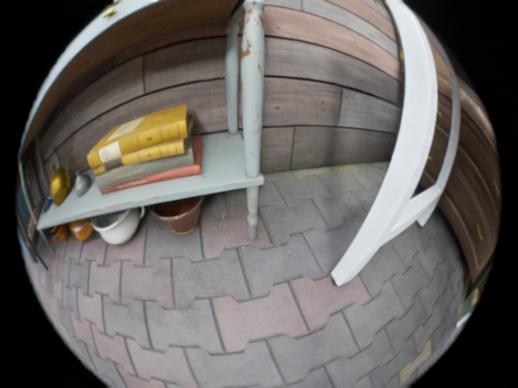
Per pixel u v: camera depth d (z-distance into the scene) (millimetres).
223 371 226
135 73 350
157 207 504
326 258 481
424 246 455
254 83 258
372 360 188
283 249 510
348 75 549
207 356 257
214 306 375
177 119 317
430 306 236
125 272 399
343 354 243
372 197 688
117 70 298
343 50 461
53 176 237
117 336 209
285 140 698
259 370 235
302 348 281
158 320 311
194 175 395
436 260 380
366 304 350
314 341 293
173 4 98
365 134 775
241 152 479
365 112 687
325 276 439
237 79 458
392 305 320
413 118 140
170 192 351
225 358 259
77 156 405
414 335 180
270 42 421
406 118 153
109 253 436
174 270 440
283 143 705
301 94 582
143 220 572
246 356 269
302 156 769
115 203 319
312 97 598
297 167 800
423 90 97
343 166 874
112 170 305
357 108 666
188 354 252
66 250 357
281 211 625
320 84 565
